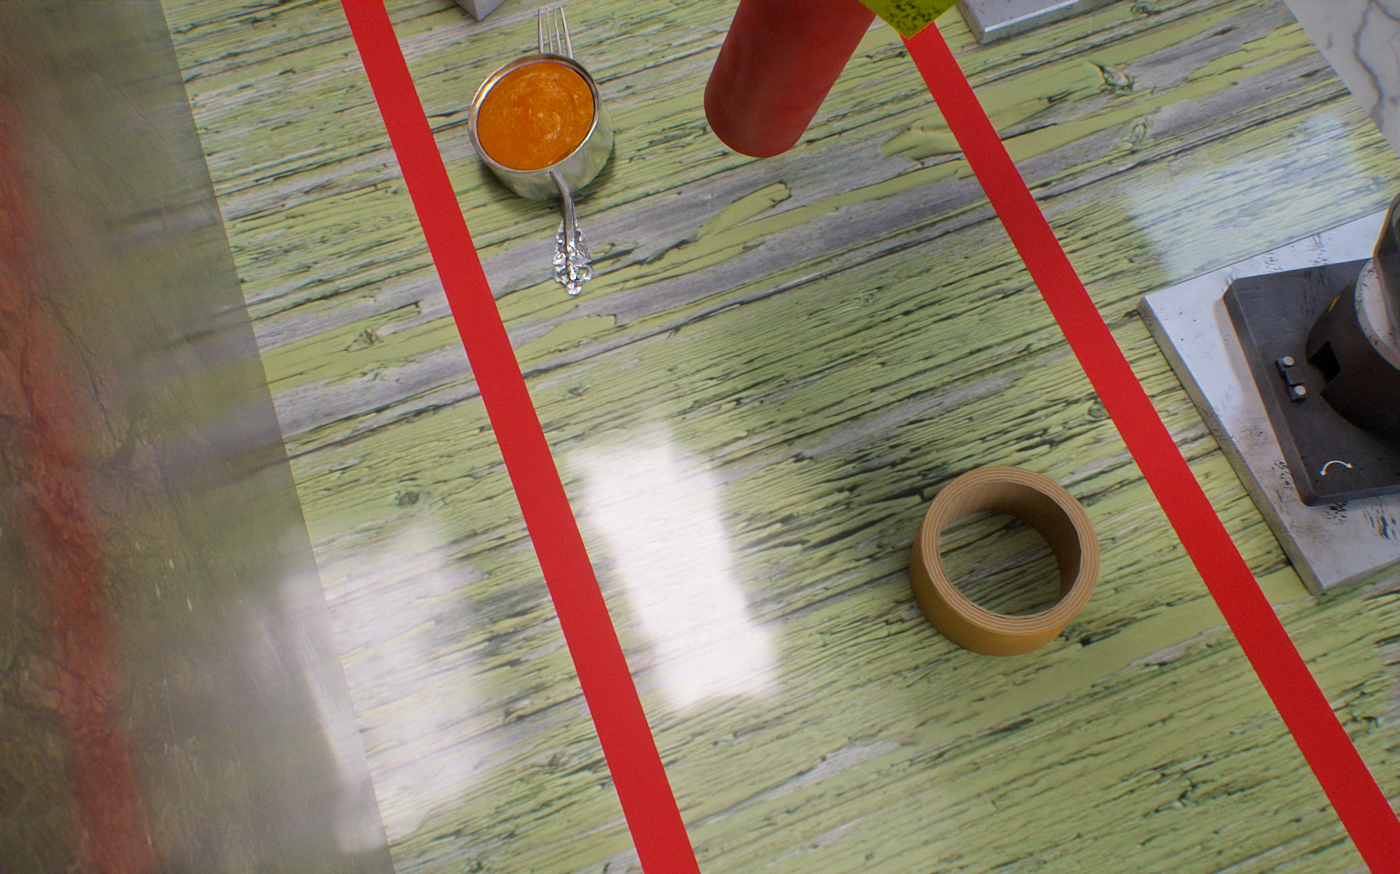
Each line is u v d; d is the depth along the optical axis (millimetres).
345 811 575
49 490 372
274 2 861
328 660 644
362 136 816
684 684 668
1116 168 807
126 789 352
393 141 814
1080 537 655
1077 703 665
